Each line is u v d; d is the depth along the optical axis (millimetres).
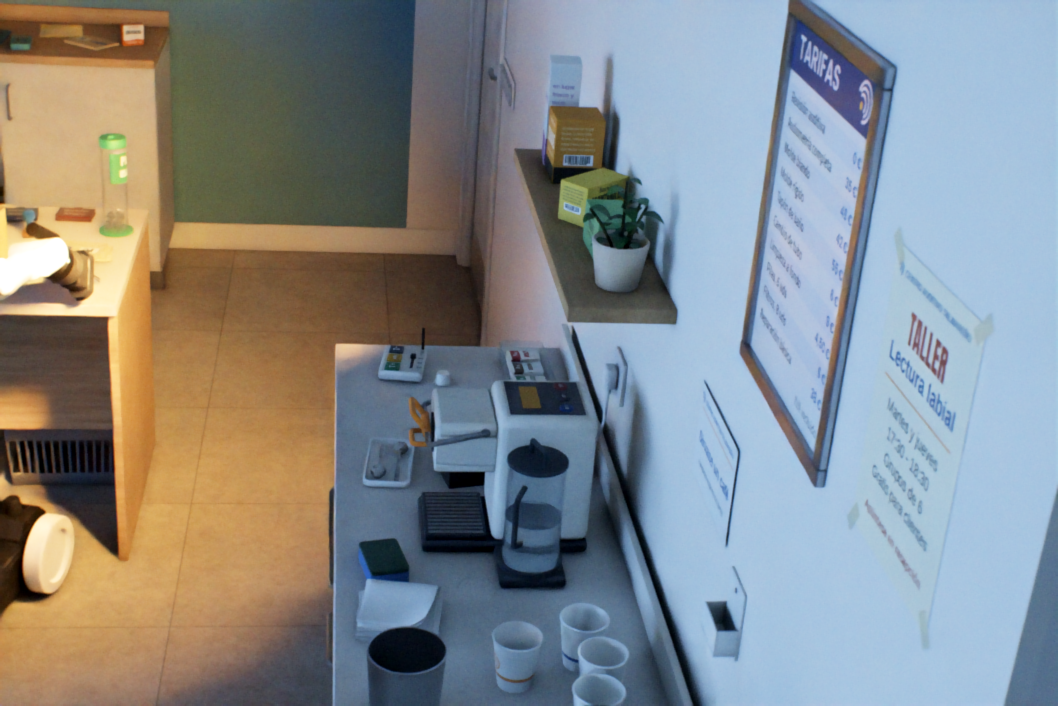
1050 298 1119
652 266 2470
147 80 5317
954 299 1287
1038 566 1131
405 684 2047
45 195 5446
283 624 3825
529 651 2164
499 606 2401
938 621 1312
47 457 4410
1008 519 1181
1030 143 1155
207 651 3702
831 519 1593
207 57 5804
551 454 2429
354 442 2859
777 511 1784
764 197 1820
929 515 1332
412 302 5766
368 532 2573
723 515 2012
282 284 5834
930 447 1333
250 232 6104
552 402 2502
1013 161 1183
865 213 1488
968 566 1253
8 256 3482
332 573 2611
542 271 3788
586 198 2591
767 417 1831
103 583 3932
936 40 1339
